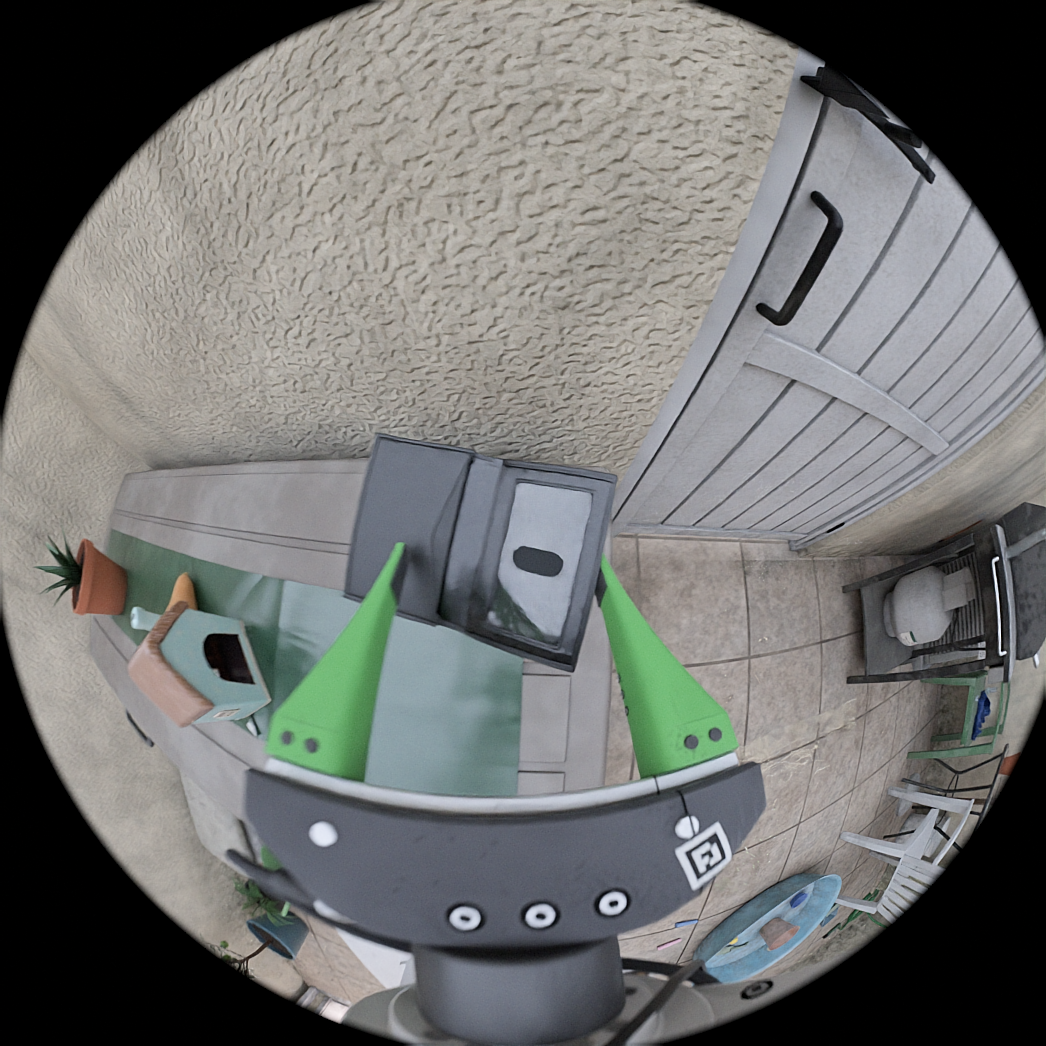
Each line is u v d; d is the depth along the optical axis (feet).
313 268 0.556
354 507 1.045
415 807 0.171
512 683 0.849
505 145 0.329
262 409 1.103
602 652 0.899
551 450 1.456
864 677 2.104
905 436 0.983
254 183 0.231
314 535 1.000
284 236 0.426
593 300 0.729
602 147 0.321
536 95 0.208
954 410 0.585
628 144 0.303
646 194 0.416
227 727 0.670
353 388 1.059
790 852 1.465
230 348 0.727
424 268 0.633
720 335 0.834
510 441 1.404
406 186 0.401
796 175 0.242
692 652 2.679
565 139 0.312
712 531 2.638
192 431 1.153
